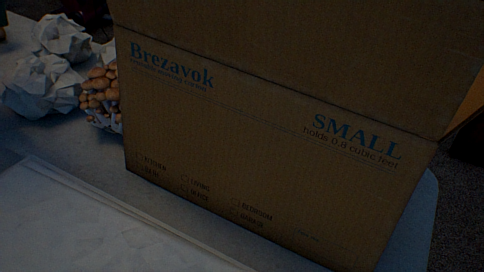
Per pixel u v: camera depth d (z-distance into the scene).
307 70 0.383
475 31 0.288
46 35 0.753
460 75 0.315
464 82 0.317
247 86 0.432
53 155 0.612
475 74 0.309
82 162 0.608
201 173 0.532
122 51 0.488
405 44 0.319
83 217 0.489
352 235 0.471
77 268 0.438
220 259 0.468
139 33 0.464
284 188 0.481
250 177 0.497
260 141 0.462
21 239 0.456
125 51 0.485
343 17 0.328
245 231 0.548
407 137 0.380
